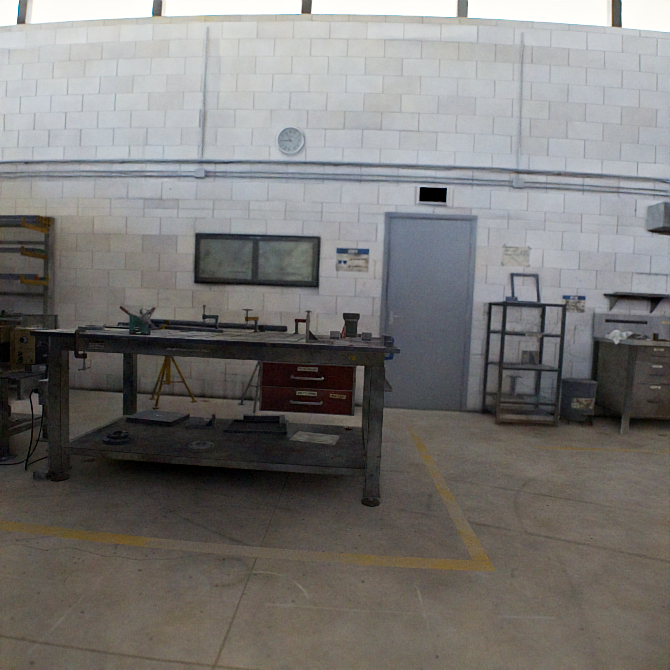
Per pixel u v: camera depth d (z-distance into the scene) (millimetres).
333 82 4486
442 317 4564
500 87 4400
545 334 4031
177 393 4754
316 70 4487
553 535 1952
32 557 1581
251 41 4504
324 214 4567
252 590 1488
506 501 2327
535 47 4356
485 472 2773
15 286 4787
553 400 4550
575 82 4355
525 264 4483
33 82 4649
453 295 4545
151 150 4623
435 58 4417
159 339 2172
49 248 4662
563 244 4456
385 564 1688
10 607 1296
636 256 4422
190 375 4739
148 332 2299
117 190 4666
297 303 4632
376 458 2211
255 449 2459
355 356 2196
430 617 1382
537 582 1584
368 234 4555
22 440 2941
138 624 1280
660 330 4414
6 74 4660
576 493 2455
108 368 4781
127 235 4687
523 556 1768
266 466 2261
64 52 4613
